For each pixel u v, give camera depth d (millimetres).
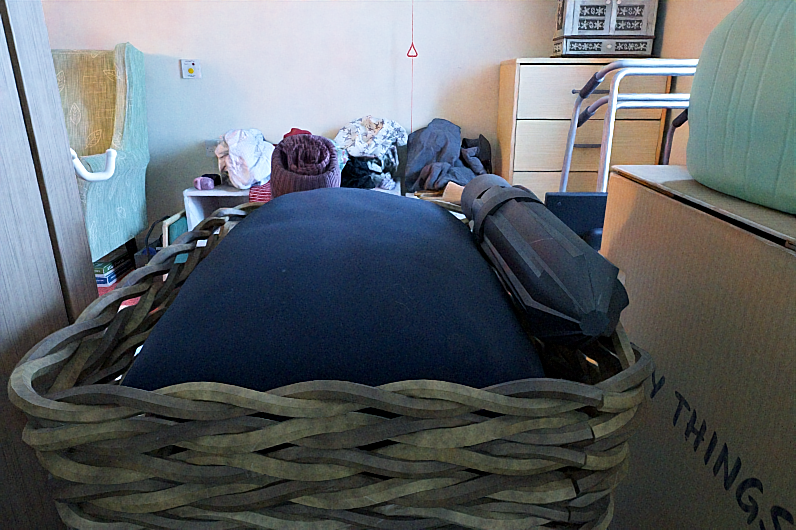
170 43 2499
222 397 204
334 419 214
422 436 216
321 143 451
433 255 285
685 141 2143
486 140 2486
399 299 254
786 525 311
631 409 222
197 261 417
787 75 335
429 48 2510
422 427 213
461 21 2473
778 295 316
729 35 388
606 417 217
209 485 223
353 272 262
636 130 2261
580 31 2298
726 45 390
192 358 237
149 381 234
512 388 212
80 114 2371
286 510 234
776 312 317
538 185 2335
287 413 205
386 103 2590
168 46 2503
